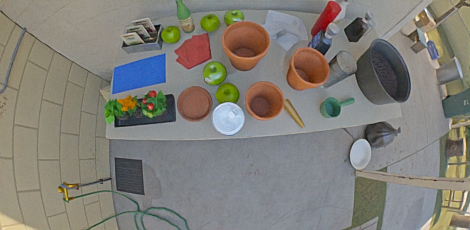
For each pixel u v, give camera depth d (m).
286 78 0.569
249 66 0.525
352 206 1.117
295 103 0.549
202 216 1.148
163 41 0.615
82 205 0.761
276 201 1.174
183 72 0.581
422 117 1.297
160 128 0.533
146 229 1.097
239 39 0.546
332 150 1.262
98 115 1.174
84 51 0.783
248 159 1.263
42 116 0.570
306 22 0.637
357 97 0.553
